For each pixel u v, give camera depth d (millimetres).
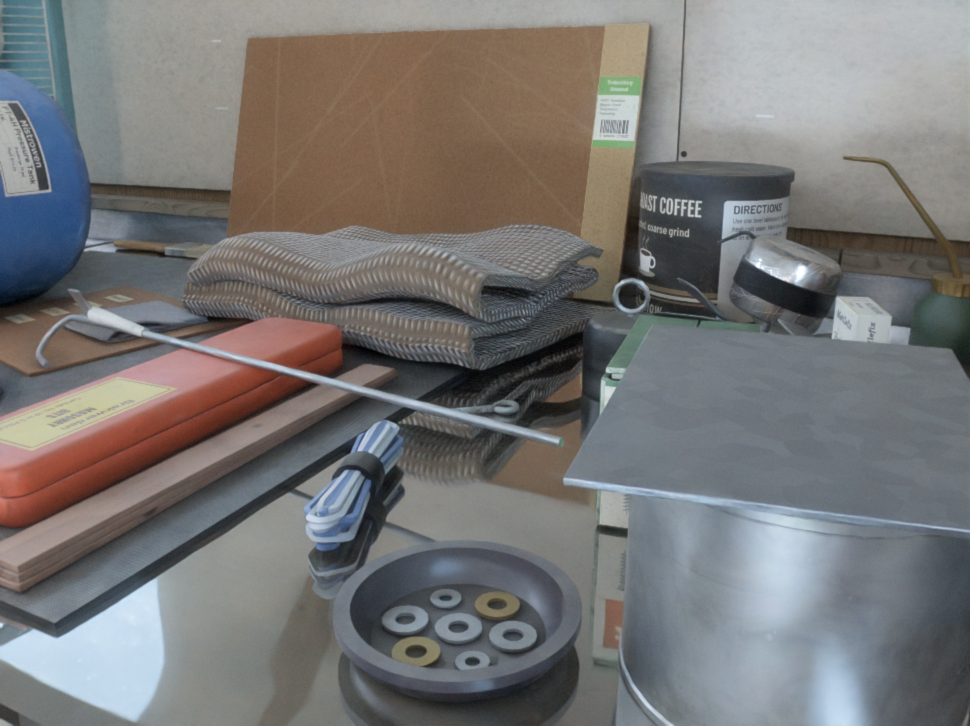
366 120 1210
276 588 472
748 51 1001
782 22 976
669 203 884
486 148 1131
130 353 856
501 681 371
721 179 849
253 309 888
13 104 940
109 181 1520
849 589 306
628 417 384
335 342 786
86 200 1010
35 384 769
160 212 1439
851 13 942
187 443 632
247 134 1301
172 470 568
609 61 1055
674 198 878
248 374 683
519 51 1110
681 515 336
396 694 389
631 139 1044
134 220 1476
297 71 1260
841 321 613
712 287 885
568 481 327
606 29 1056
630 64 1044
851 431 368
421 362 827
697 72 1033
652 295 927
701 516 328
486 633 427
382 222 1200
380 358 838
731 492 314
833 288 733
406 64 1181
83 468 550
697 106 1044
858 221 999
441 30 1158
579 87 1076
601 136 1060
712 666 339
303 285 843
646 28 1034
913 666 317
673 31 1032
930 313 841
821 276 719
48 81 1354
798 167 1012
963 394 410
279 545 515
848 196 997
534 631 424
